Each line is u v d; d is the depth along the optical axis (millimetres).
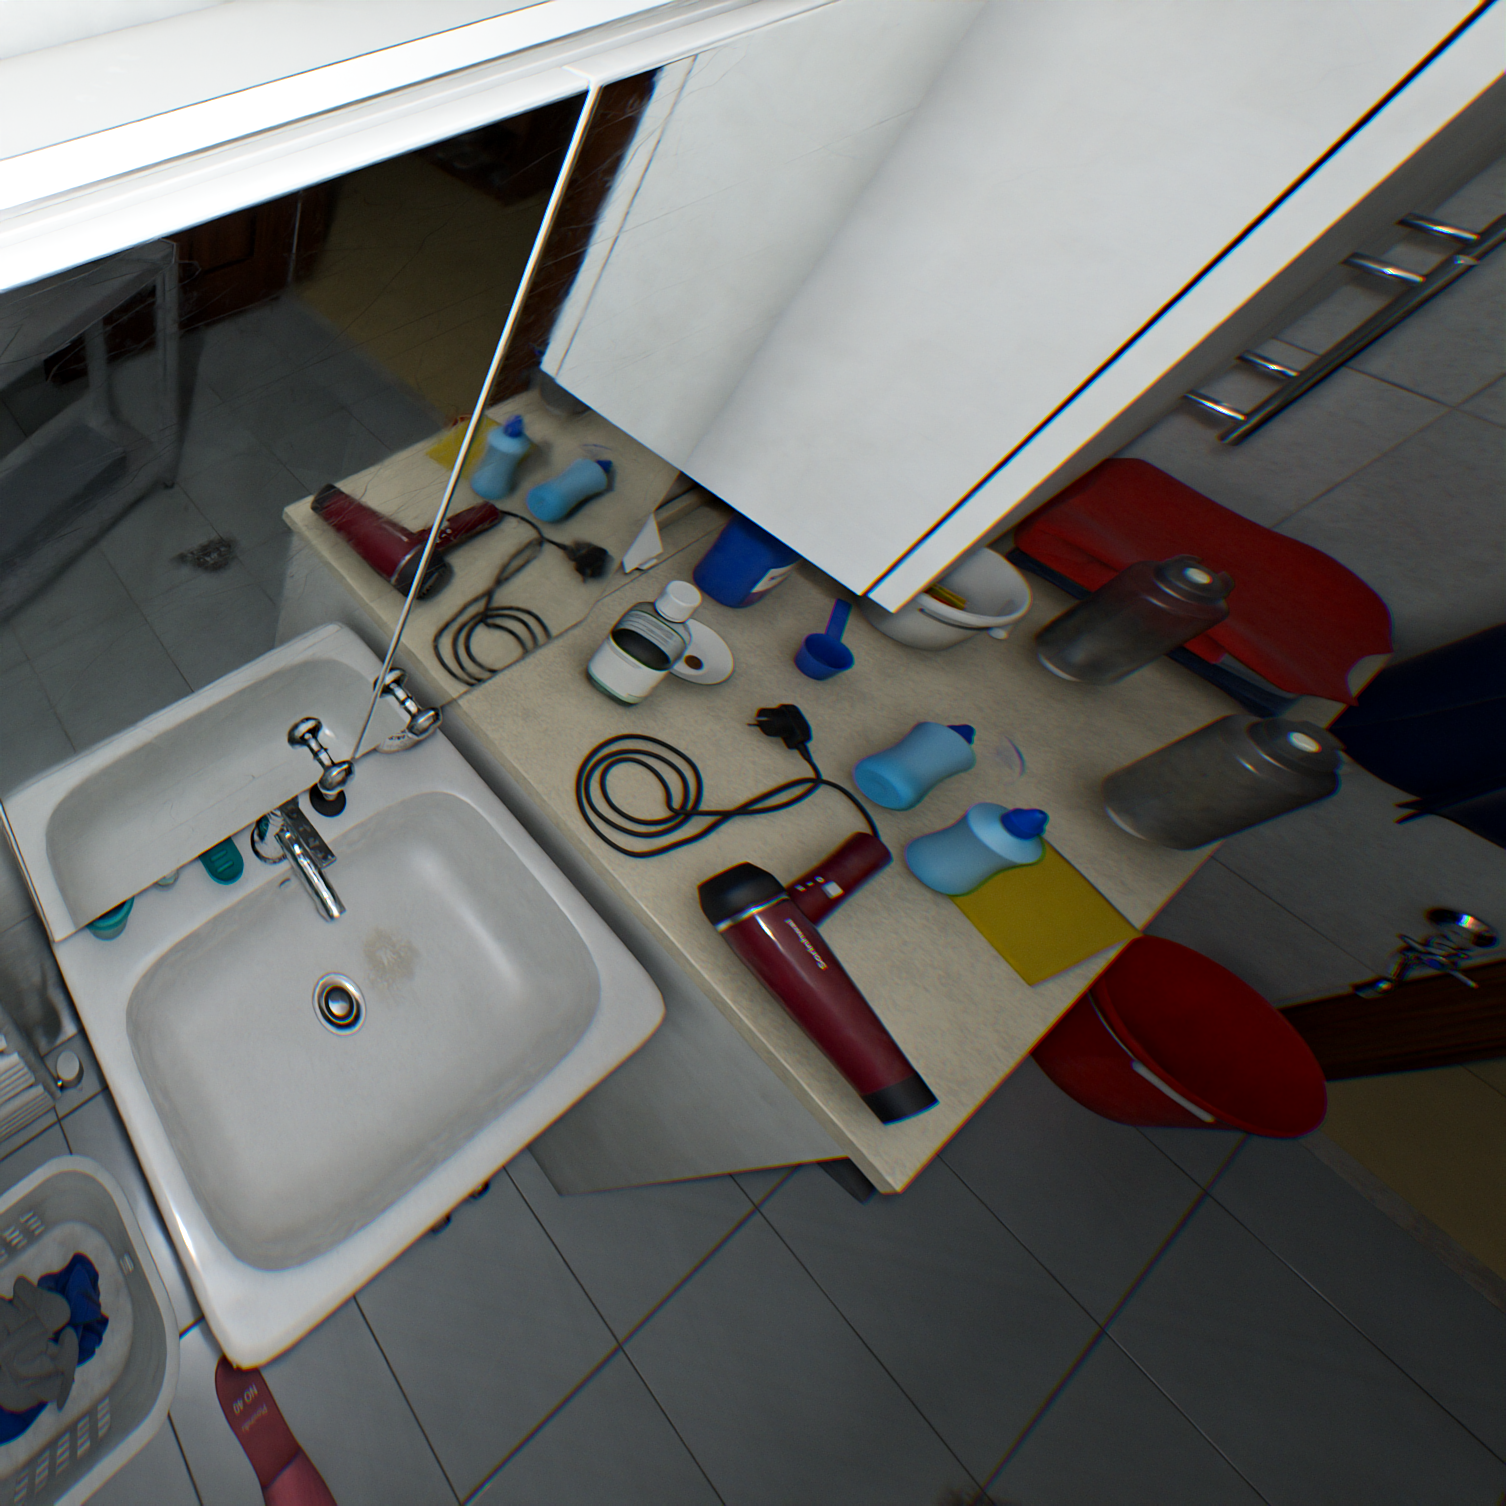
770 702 1105
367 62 290
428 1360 1296
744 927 870
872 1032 796
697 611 1207
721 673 1118
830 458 586
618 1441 1230
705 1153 1012
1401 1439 1195
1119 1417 1222
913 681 1115
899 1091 769
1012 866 864
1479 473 1021
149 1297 1233
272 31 360
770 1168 1431
